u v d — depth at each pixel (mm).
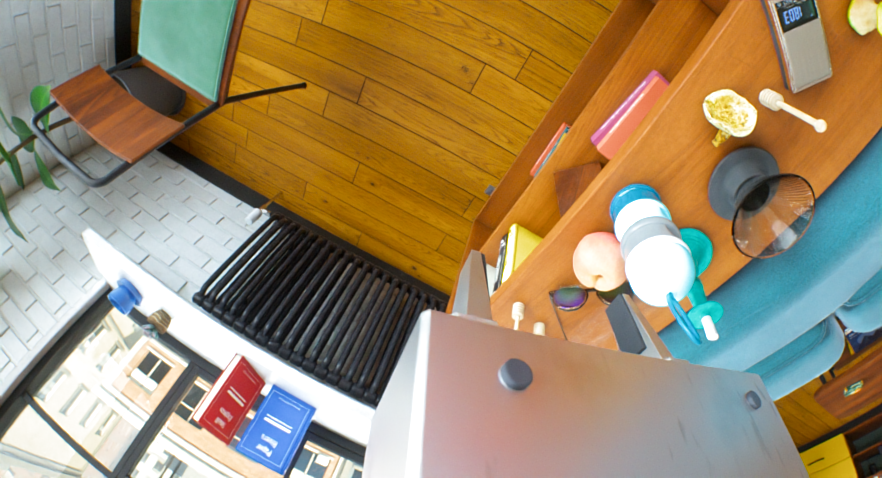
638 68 554
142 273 873
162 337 1032
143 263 1092
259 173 1509
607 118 635
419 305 1381
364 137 1259
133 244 1116
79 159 1203
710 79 287
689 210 387
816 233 315
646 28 503
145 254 1119
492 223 1243
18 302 724
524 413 52
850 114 227
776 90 260
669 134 342
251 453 796
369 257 1614
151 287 863
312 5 978
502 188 1145
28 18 634
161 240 1195
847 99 220
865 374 724
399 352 1207
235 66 1186
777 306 358
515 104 1038
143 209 1237
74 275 910
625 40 753
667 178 374
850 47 187
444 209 1365
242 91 1254
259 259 1200
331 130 1274
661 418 58
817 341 339
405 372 63
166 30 662
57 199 1027
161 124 667
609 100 612
